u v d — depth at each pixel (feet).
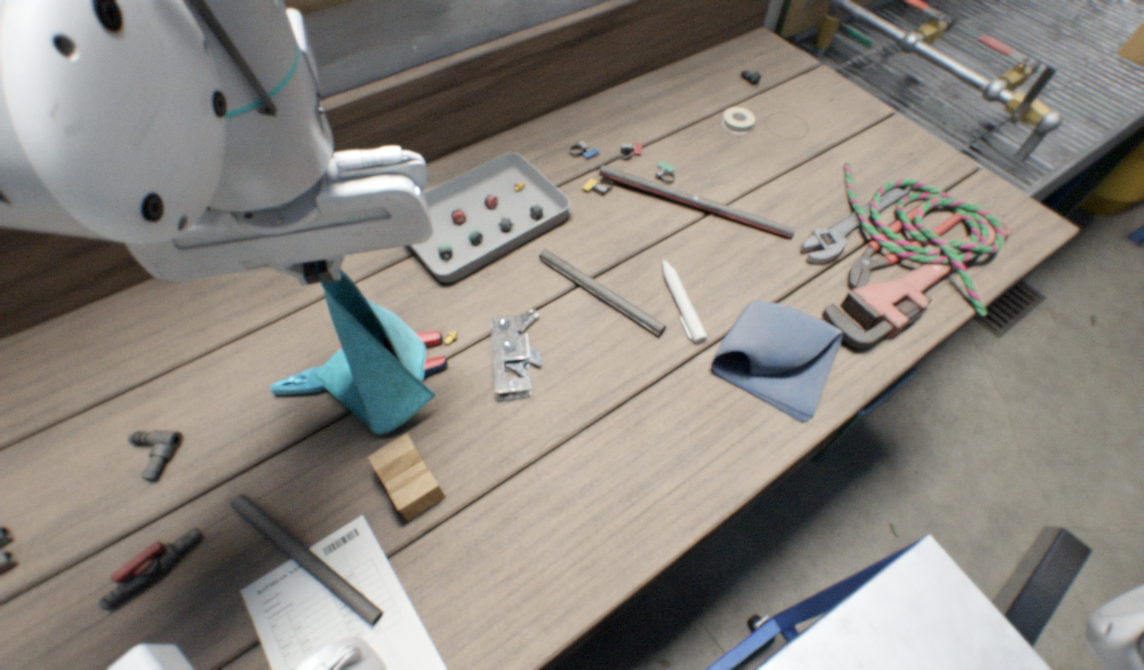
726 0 3.384
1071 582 4.550
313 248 1.432
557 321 2.433
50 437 2.072
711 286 2.569
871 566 2.685
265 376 2.238
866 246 2.742
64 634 1.745
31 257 2.136
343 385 2.139
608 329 2.422
